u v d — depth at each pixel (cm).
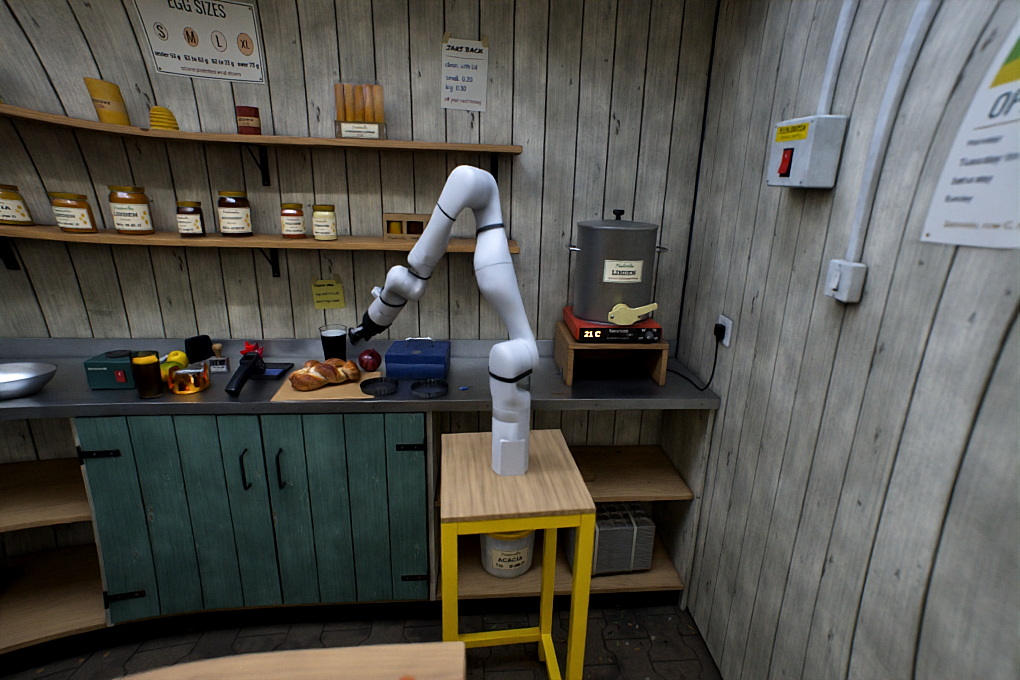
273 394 167.7
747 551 158.5
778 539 142.3
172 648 184.9
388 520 178.7
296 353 200.6
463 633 191.1
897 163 103.2
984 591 89.7
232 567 178.6
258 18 168.8
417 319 201.5
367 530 178.9
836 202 119.7
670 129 189.1
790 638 137.2
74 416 158.2
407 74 176.7
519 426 128.4
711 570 182.7
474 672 176.3
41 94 171.8
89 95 172.1
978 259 87.8
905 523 101.0
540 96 182.3
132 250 185.7
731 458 168.9
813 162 117.8
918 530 98.5
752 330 156.3
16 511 177.2
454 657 80.8
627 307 175.9
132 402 159.1
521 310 127.0
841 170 118.1
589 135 187.4
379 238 185.9
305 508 174.3
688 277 202.7
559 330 196.2
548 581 169.0
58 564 207.7
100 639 186.8
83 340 192.6
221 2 166.8
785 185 126.6
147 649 185.7
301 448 167.9
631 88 184.0
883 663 108.8
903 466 101.0
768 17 148.2
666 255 202.7
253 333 197.6
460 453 141.7
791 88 137.1
